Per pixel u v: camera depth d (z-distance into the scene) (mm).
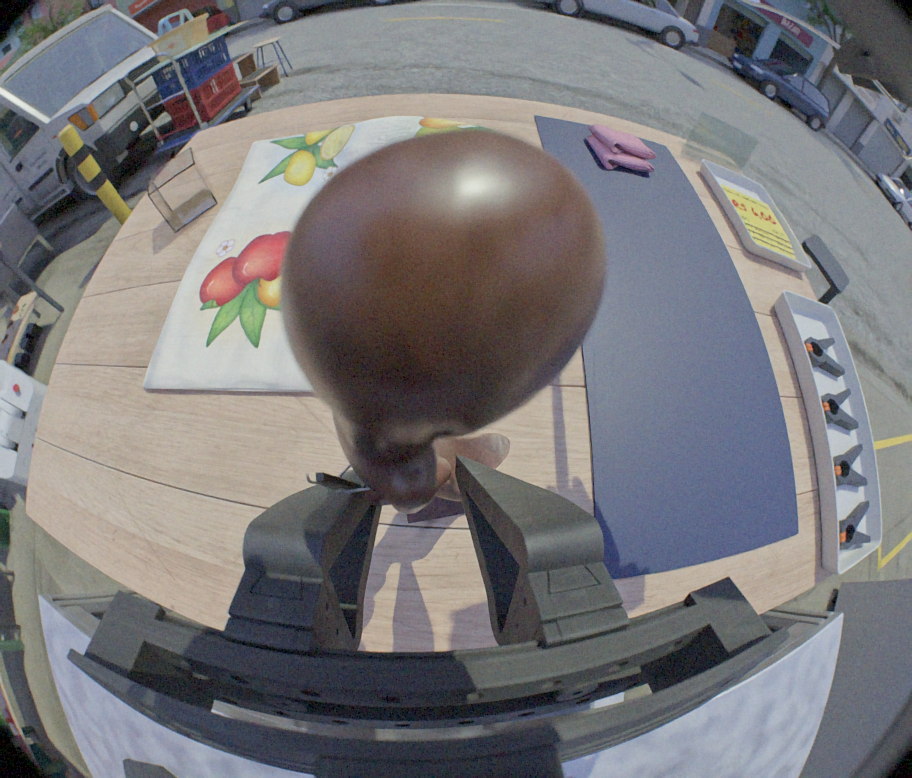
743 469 245
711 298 317
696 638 52
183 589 188
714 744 133
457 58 2306
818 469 242
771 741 116
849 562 184
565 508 80
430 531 226
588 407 263
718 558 215
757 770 99
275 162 360
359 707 52
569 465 247
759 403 271
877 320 1467
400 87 1943
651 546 221
